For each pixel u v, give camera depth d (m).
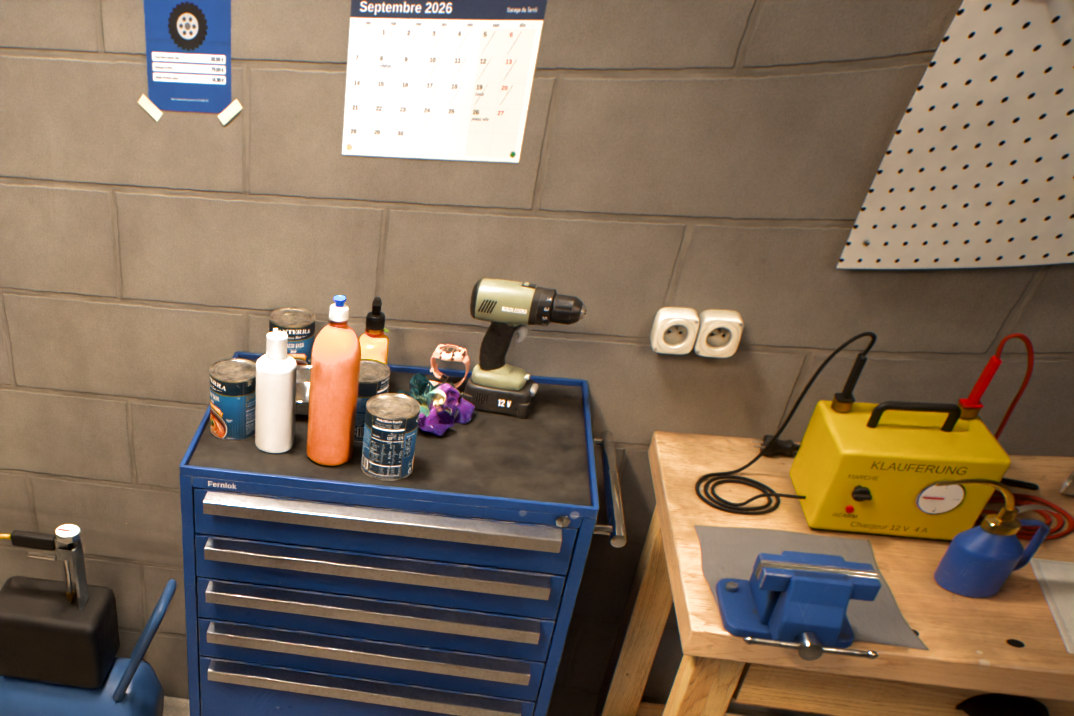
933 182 1.686
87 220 2.009
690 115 1.704
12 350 2.215
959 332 1.827
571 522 1.670
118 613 2.608
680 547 1.722
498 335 1.846
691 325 1.858
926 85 1.620
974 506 1.674
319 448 1.754
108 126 1.896
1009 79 1.609
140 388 2.205
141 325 2.117
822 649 1.438
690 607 1.599
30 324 2.168
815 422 1.785
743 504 1.808
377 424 1.682
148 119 1.874
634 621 2.179
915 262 1.752
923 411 1.683
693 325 1.858
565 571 1.727
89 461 2.345
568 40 1.675
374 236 1.915
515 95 1.732
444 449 1.815
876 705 1.641
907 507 1.694
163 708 2.509
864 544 1.722
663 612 2.152
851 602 1.606
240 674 1.979
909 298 1.807
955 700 1.608
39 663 2.313
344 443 1.747
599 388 2.002
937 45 1.615
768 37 1.631
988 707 1.586
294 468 1.770
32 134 1.933
